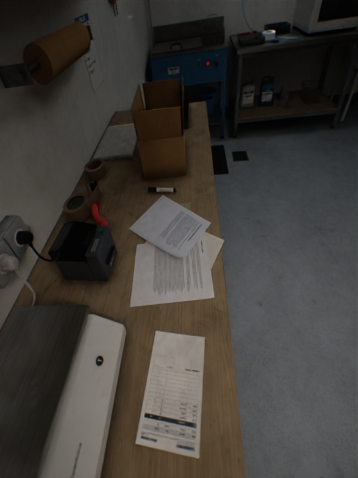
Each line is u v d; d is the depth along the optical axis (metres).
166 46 2.810
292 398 1.252
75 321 0.554
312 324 1.483
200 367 0.558
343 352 1.363
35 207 0.865
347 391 1.244
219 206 2.299
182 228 0.862
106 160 1.250
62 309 0.579
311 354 1.376
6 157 0.740
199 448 0.465
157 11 2.925
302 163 2.592
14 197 0.767
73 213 0.915
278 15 2.887
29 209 0.834
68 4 1.134
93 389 0.497
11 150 0.760
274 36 2.645
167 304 0.675
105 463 0.468
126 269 0.773
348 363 1.325
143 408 0.519
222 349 0.579
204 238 0.818
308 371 1.323
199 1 2.848
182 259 0.770
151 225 0.893
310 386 1.277
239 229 2.074
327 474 1.059
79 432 0.449
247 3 2.835
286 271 1.749
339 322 1.472
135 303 0.689
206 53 2.604
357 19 2.421
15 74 0.716
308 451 1.114
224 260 1.879
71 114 1.133
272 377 1.324
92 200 0.984
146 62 2.937
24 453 0.405
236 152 2.896
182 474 0.445
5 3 0.753
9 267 0.642
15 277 0.762
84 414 0.467
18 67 0.704
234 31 3.004
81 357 0.519
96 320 0.578
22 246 0.728
